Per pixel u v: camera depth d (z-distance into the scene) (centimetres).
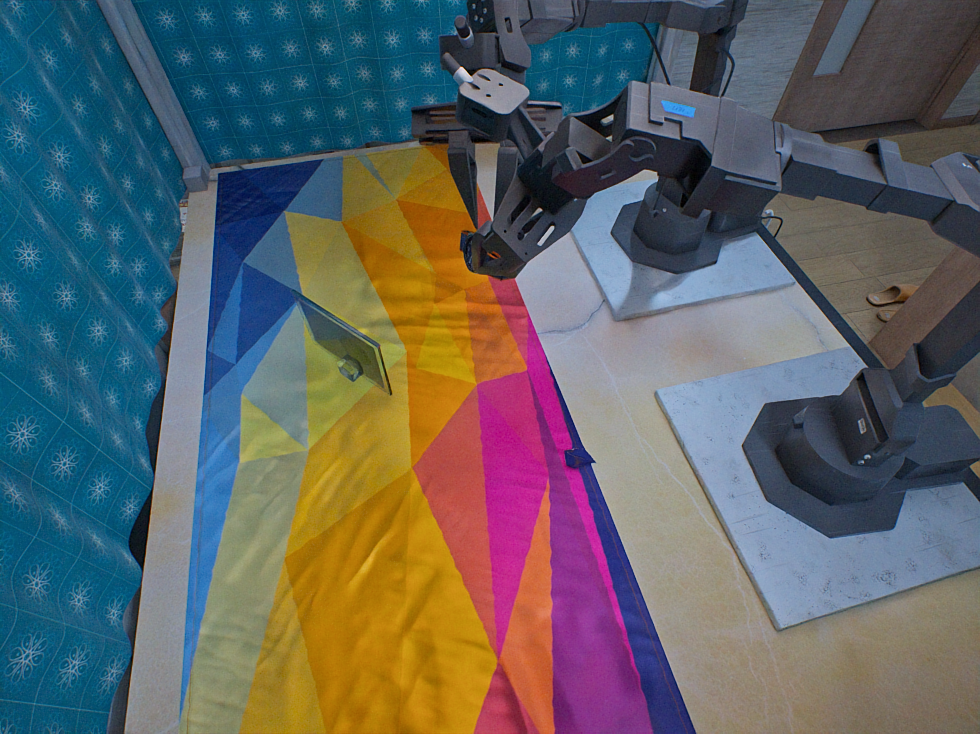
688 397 82.0
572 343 89.8
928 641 63.6
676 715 58.9
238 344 88.8
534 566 68.1
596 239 103.3
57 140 70.7
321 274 98.6
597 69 122.9
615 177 39.7
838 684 60.9
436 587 66.5
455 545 69.6
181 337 89.6
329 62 107.5
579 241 102.9
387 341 89.5
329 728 57.8
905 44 248.6
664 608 65.4
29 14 70.3
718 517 72.0
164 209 99.8
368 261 100.8
